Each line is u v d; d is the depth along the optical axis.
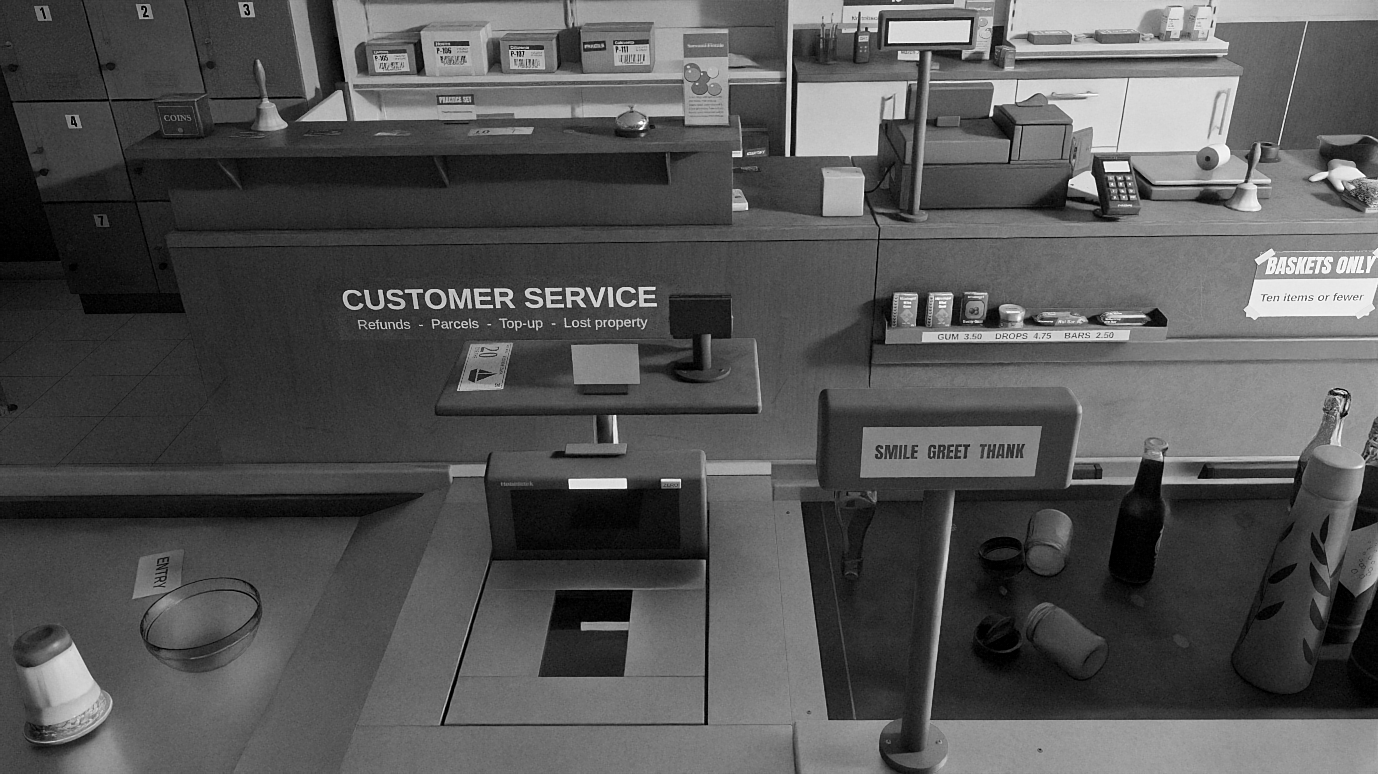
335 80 4.259
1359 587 1.249
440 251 2.663
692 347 1.609
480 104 4.321
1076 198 2.777
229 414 2.885
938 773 1.099
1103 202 2.592
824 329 2.744
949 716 1.202
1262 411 2.833
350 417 2.883
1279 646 1.198
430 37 3.978
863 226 2.620
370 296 2.721
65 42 3.870
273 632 1.423
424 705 1.231
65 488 1.652
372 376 2.826
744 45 4.201
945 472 0.943
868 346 2.764
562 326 2.751
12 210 4.602
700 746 1.170
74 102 3.969
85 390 3.811
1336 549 1.141
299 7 3.897
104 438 3.510
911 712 1.087
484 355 1.596
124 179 4.100
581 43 3.982
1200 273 2.659
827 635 1.323
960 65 4.044
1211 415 2.840
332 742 1.195
